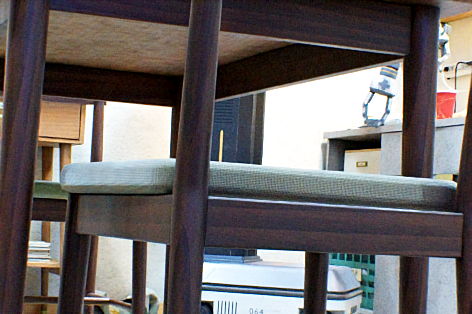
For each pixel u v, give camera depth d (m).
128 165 1.214
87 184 1.325
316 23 1.538
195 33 1.092
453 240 1.230
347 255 4.411
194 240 1.090
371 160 4.385
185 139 1.095
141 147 4.343
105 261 4.278
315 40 1.537
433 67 1.589
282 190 1.177
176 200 1.098
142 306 2.498
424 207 1.255
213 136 3.834
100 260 4.271
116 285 4.292
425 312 1.575
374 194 1.224
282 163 4.563
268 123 4.544
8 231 1.360
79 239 1.414
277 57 2.067
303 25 1.531
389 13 1.581
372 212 1.188
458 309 1.236
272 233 1.138
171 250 1.096
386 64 1.703
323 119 4.637
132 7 1.441
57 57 2.365
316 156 4.621
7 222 1.361
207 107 1.095
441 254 1.223
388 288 4.025
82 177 1.339
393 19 1.583
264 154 4.534
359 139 4.548
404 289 1.575
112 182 1.249
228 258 3.792
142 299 2.498
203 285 3.702
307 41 1.533
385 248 1.193
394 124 4.066
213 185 1.144
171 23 1.460
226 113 3.828
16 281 1.362
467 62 4.426
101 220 1.318
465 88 4.562
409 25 1.593
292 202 1.150
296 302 3.624
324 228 1.163
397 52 1.585
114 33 2.002
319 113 4.631
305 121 4.606
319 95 4.633
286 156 4.570
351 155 4.540
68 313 1.411
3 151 1.372
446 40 4.099
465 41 4.587
